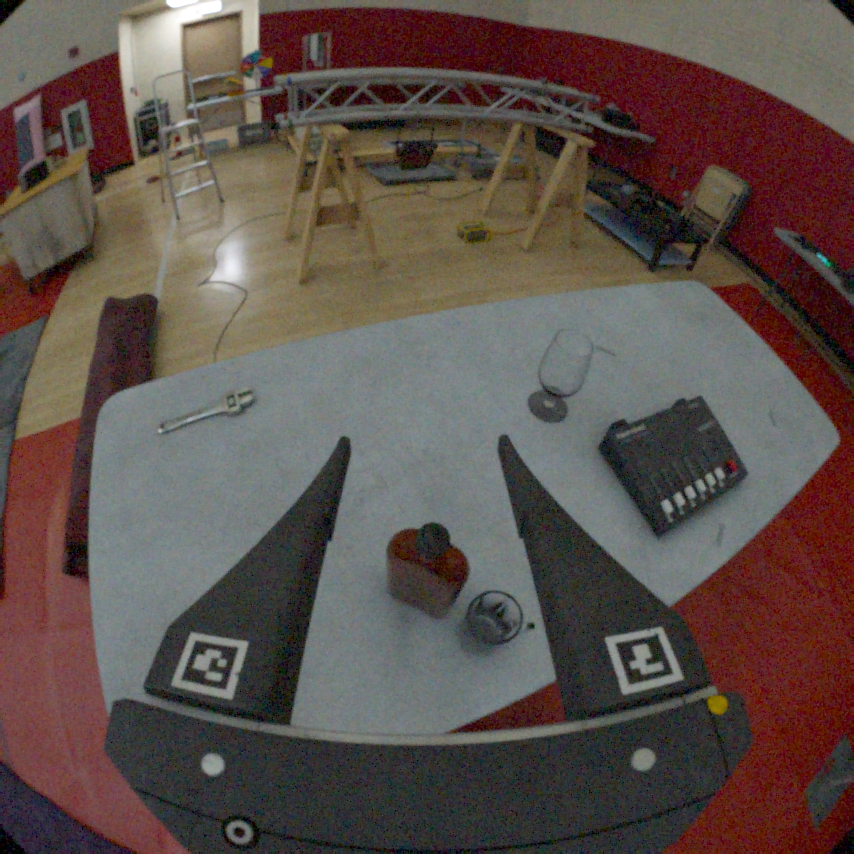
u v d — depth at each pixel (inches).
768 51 69.37
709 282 112.55
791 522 58.57
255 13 143.68
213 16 137.39
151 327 72.75
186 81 168.25
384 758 2.64
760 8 56.51
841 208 78.20
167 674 3.22
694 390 34.24
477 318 37.14
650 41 116.57
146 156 176.22
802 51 55.13
